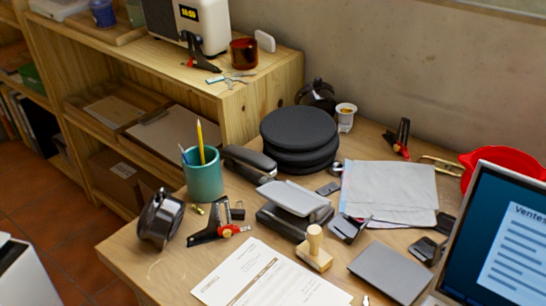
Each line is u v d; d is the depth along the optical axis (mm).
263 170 907
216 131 1480
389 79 1027
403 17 930
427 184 888
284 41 1183
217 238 835
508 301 630
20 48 2230
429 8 886
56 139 2020
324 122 980
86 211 2011
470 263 652
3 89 2042
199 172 867
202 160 919
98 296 1657
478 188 623
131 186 1720
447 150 1006
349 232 825
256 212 865
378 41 997
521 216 595
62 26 1380
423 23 909
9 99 2075
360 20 1002
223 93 1012
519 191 590
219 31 1106
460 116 957
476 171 620
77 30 1342
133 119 1643
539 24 773
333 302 718
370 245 785
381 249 777
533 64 811
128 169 1799
